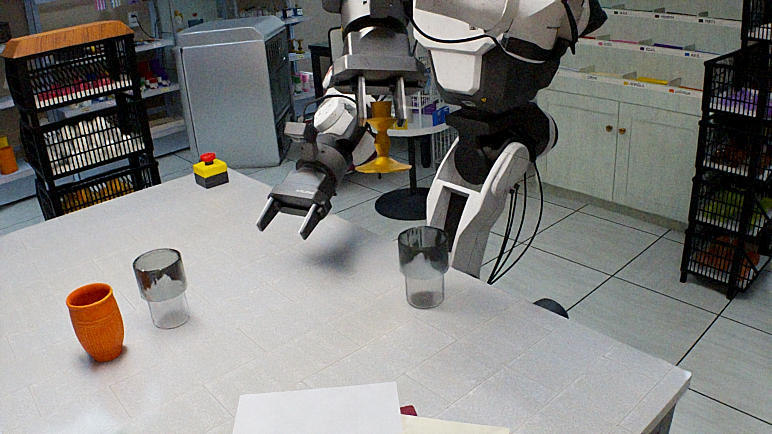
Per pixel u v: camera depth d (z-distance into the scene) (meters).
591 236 2.951
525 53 0.877
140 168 2.128
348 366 0.866
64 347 0.939
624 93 2.867
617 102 2.906
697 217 2.346
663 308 2.328
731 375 1.914
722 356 2.012
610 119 2.967
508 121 1.342
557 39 0.913
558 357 0.848
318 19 5.736
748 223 2.174
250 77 3.965
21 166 4.008
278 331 0.958
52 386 0.845
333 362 0.877
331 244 1.230
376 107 0.743
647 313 2.308
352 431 0.741
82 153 1.975
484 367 0.842
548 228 3.067
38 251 1.287
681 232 2.914
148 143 2.130
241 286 1.097
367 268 1.130
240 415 0.780
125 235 1.337
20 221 3.644
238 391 0.827
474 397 0.786
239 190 1.548
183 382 0.849
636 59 2.921
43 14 4.090
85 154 1.983
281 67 4.396
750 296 2.336
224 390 0.830
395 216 3.293
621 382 0.784
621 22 3.077
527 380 0.808
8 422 0.768
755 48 2.763
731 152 2.314
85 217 1.454
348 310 1.003
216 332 0.964
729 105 2.161
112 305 0.880
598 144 3.077
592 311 2.358
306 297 1.049
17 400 0.814
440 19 1.235
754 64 2.557
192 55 3.913
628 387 0.774
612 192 3.094
